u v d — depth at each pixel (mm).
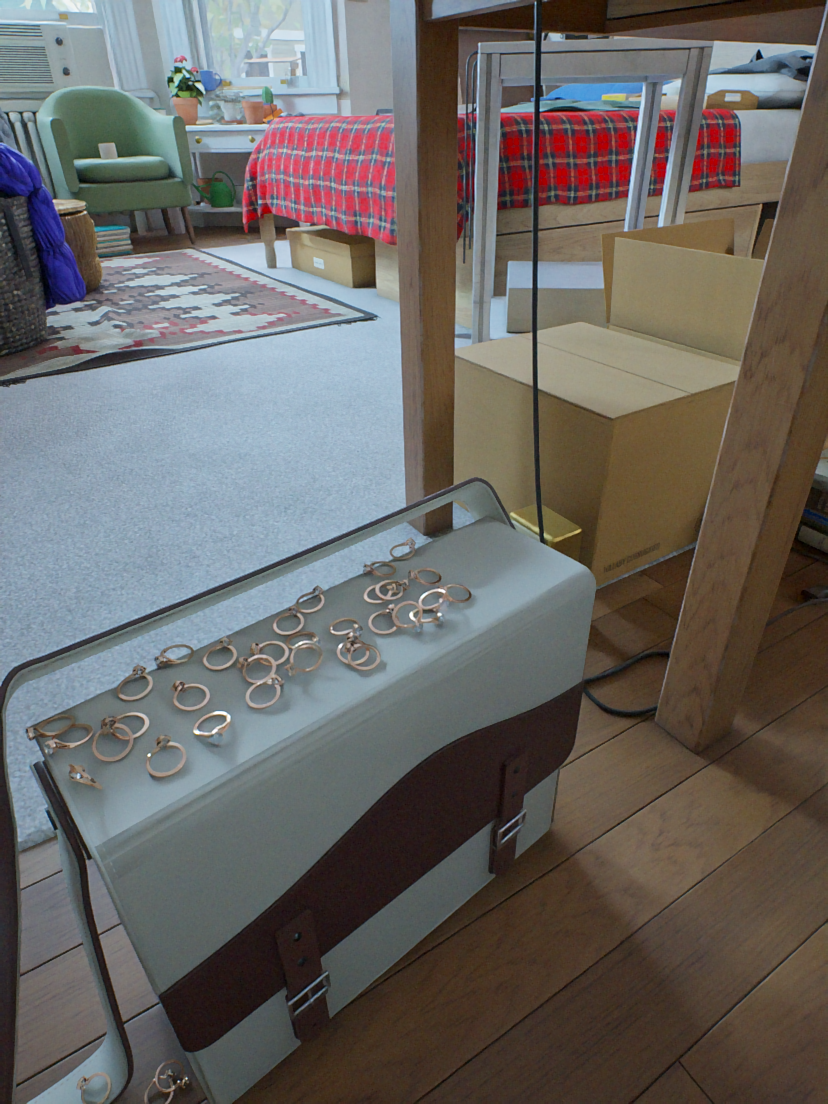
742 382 564
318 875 424
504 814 557
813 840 657
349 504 1227
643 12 880
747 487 590
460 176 1917
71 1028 531
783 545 625
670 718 761
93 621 953
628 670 860
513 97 4000
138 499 1255
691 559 1070
